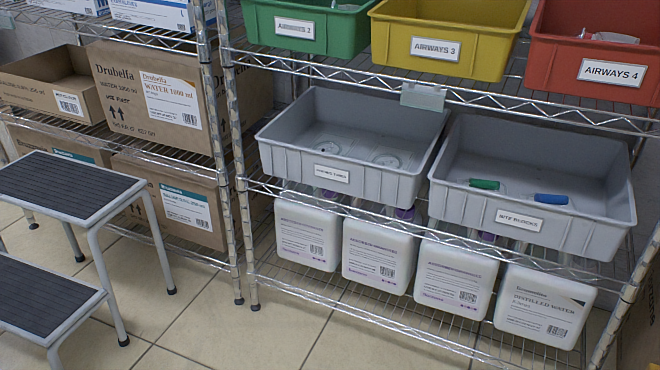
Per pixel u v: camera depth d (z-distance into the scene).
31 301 1.242
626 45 0.766
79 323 1.219
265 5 0.993
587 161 1.226
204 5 1.139
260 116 1.496
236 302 1.527
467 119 1.296
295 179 1.209
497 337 1.437
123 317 1.489
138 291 1.575
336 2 1.277
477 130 1.299
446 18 1.183
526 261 1.159
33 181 1.307
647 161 1.252
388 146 1.358
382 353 1.387
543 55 0.827
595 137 1.192
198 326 1.461
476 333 1.453
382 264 1.301
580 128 1.276
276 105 1.583
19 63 1.581
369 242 1.279
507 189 1.190
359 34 0.979
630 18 1.037
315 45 0.996
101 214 1.201
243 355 1.379
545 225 0.992
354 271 1.359
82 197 1.250
